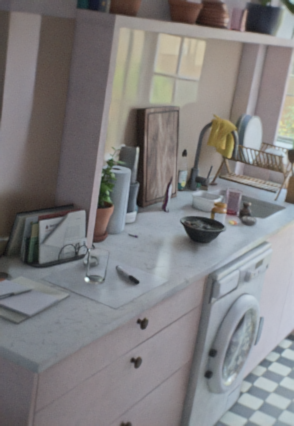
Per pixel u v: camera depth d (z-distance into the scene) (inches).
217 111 150.29
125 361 84.97
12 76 84.12
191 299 98.77
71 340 71.41
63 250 92.49
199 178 140.86
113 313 79.22
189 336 102.23
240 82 155.04
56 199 99.36
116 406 86.32
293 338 162.02
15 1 81.27
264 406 130.75
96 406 81.34
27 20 83.71
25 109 87.97
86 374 76.89
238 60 152.64
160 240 107.38
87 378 77.63
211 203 126.56
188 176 146.39
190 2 114.61
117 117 114.95
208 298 103.22
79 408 77.68
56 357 68.44
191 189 141.94
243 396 133.16
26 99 87.60
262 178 161.45
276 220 129.08
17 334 70.91
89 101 93.34
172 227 114.94
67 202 98.40
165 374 97.97
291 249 140.03
